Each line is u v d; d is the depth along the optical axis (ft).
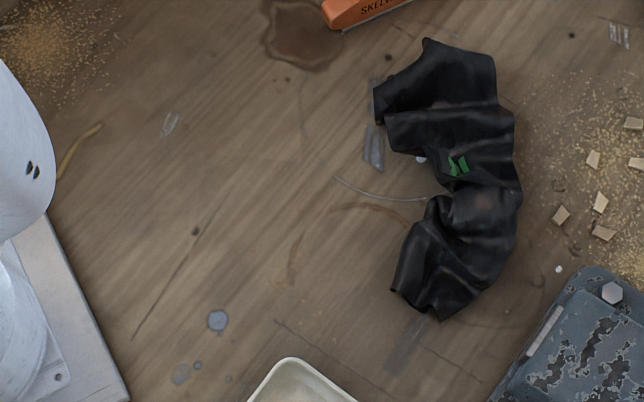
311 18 2.686
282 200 2.494
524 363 2.218
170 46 2.648
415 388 2.328
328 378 2.333
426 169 2.532
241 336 2.365
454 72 2.535
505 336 2.377
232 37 2.662
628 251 2.462
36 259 2.380
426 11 2.703
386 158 2.541
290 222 2.473
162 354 2.346
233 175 2.516
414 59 2.648
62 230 2.454
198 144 2.545
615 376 2.099
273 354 2.351
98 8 2.686
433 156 2.419
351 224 2.474
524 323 2.390
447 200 2.423
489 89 2.569
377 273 2.429
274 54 2.645
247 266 2.429
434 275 2.400
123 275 2.414
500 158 2.462
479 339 2.374
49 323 2.324
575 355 2.124
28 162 1.331
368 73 2.630
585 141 2.569
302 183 2.512
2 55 2.628
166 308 2.387
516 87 2.623
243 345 2.357
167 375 2.328
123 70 2.619
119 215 2.471
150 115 2.573
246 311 2.388
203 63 2.631
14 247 2.383
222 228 2.463
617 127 2.586
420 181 2.520
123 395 2.266
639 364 2.092
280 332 2.370
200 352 2.349
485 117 2.481
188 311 2.385
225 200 2.491
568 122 2.588
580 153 2.557
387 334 2.374
